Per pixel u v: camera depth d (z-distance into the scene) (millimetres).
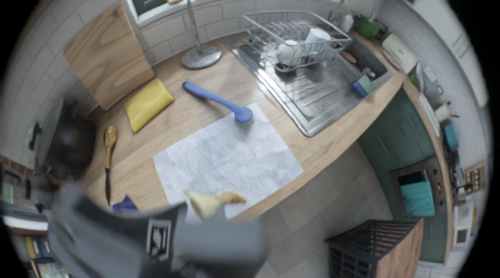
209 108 357
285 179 299
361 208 1072
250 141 328
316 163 311
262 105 362
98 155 309
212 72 403
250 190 292
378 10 497
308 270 896
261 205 282
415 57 416
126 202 270
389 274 289
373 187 1139
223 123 343
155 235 73
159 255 72
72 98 258
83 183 274
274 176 302
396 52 538
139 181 291
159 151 318
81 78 222
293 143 328
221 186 294
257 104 362
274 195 288
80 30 124
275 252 978
